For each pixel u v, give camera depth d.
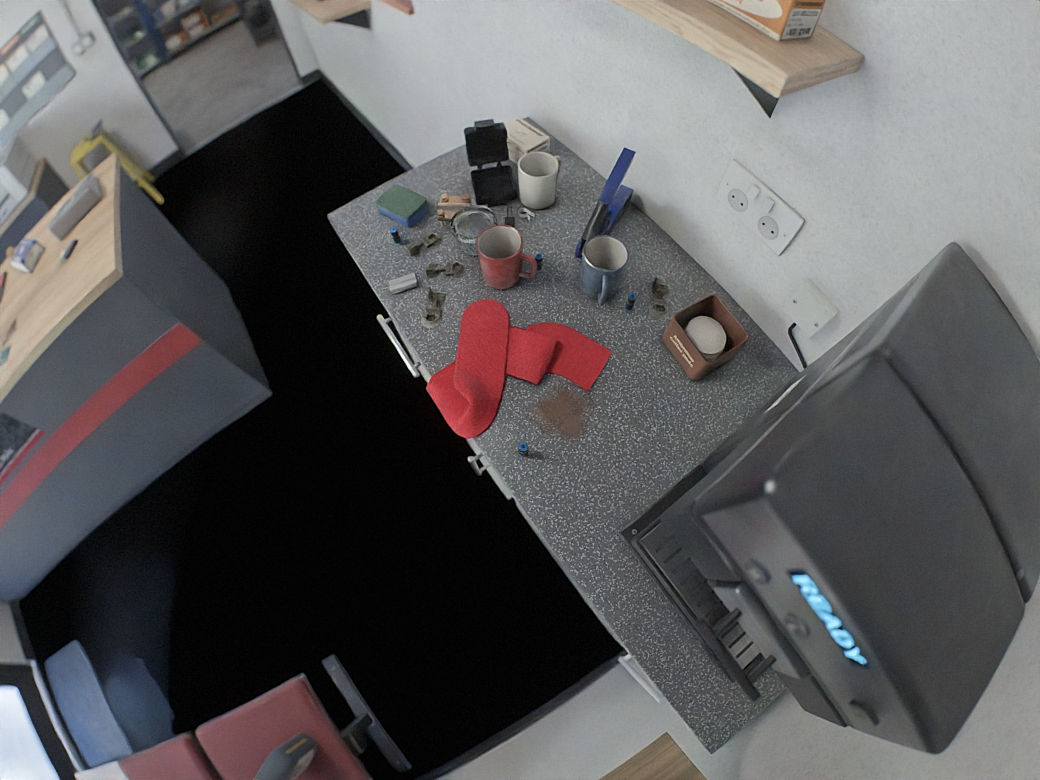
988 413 0.242
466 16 0.895
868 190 0.420
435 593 1.405
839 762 0.323
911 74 0.278
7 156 1.185
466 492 1.536
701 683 0.531
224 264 1.979
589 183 0.884
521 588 1.407
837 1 0.292
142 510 1.508
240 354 1.507
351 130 2.330
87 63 1.392
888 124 0.344
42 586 1.327
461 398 0.705
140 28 2.810
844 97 0.373
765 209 0.574
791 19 0.278
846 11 0.293
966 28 0.177
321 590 1.407
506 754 1.034
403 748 1.193
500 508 1.512
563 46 0.722
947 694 0.165
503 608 1.383
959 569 0.200
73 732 1.026
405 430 1.627
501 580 1.419
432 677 1.295
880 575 0.208
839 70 0.310
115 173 0.976
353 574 1.430
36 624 1.239
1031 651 0.183
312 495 1.539
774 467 0.246
